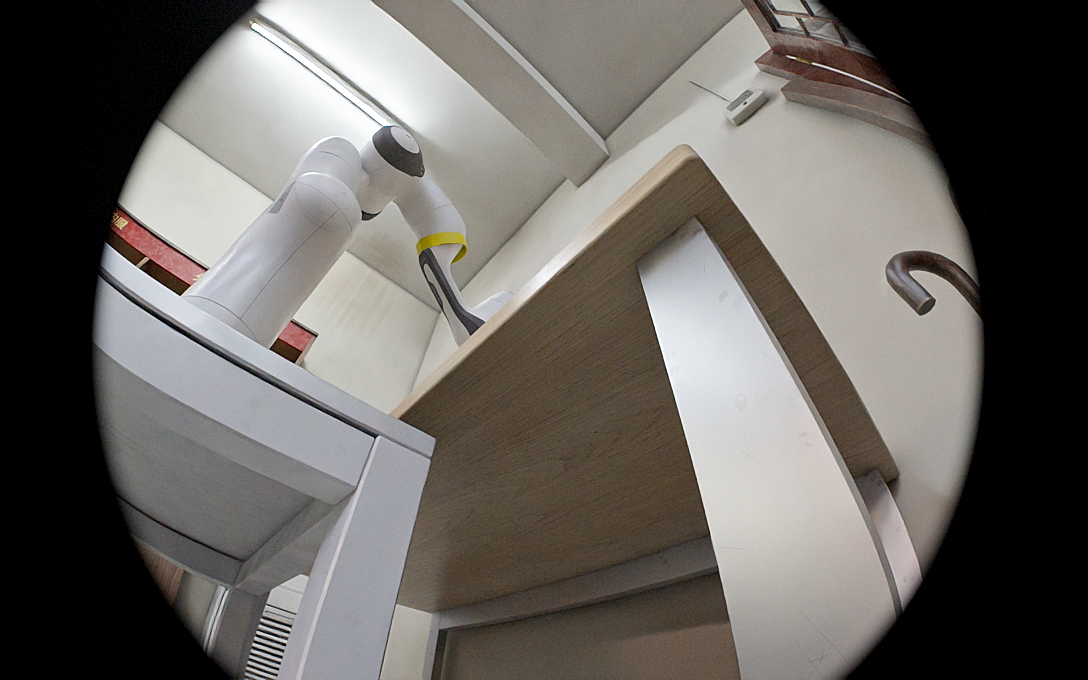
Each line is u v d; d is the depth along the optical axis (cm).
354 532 18.8
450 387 38.2
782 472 13.0
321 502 26.4
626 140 212.6
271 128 241.4
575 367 35.6
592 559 68.9
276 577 35.4
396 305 314.8
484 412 40.7
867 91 81.8
